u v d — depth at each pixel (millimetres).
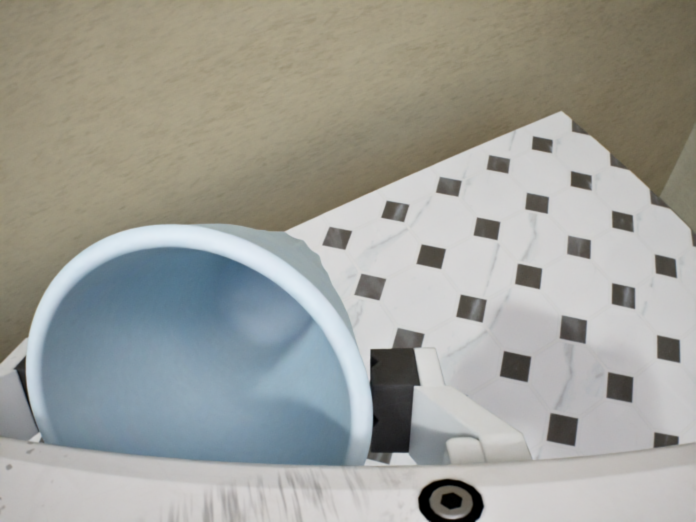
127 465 66
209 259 150
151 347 135
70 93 465
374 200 646
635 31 829
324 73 610
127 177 578
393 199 644
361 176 783
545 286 558
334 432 107
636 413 467
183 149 591
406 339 536
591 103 936
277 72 577
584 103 924
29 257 580
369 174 788
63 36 418
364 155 752
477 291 562
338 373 113
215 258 154
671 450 68
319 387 133
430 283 572
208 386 148
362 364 90
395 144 766
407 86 690
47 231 569
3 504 56
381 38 609
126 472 65
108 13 426
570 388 490
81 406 104
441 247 598
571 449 455
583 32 768
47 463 64
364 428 91
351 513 60
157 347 138
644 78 962
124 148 548
